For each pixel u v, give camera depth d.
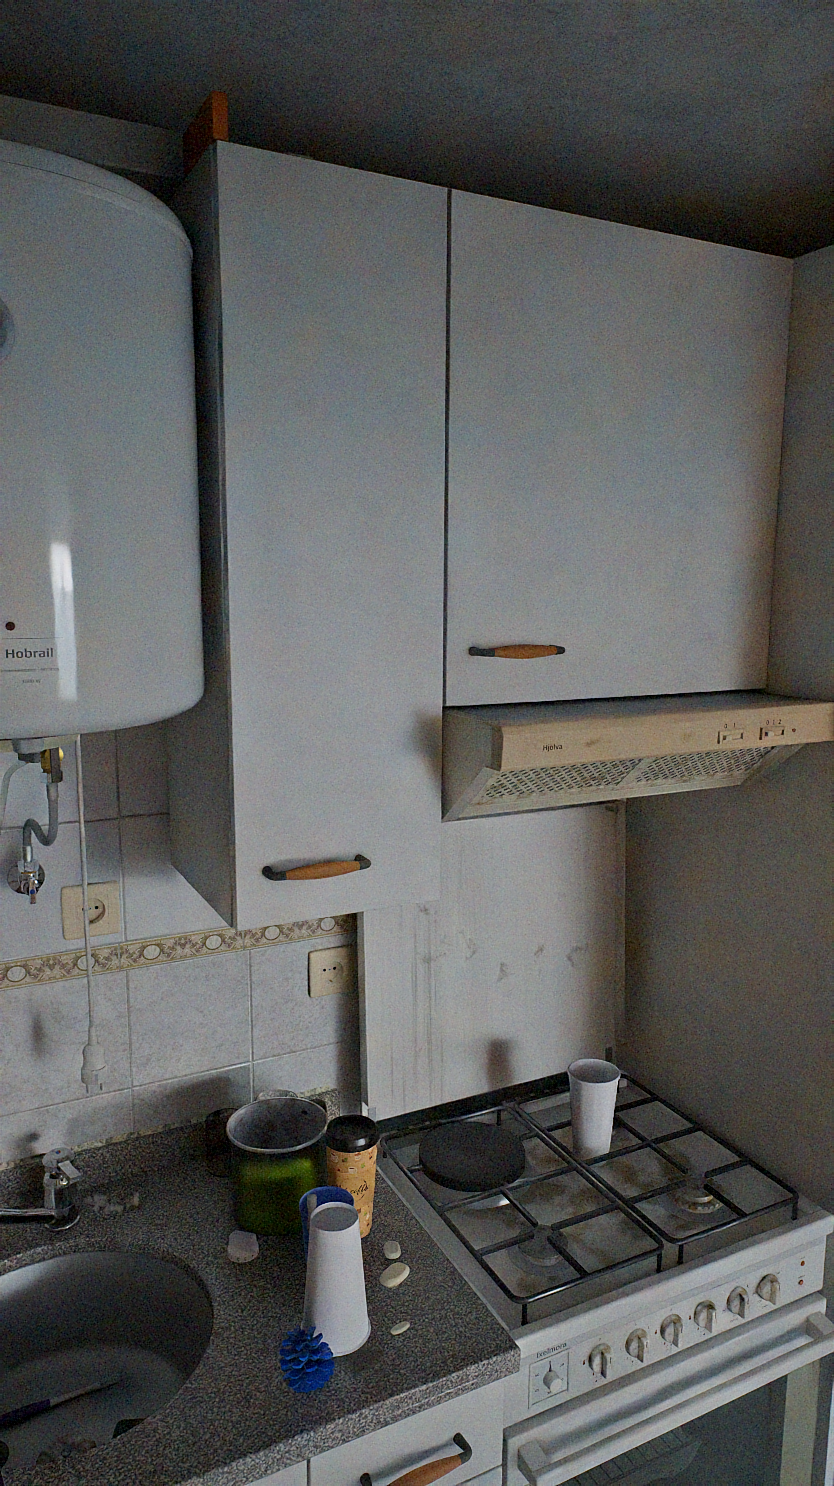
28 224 0.930
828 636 1.523
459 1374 1.220
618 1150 1.693
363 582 1.286
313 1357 1.192
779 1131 1.684
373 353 1.246
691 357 1.468
